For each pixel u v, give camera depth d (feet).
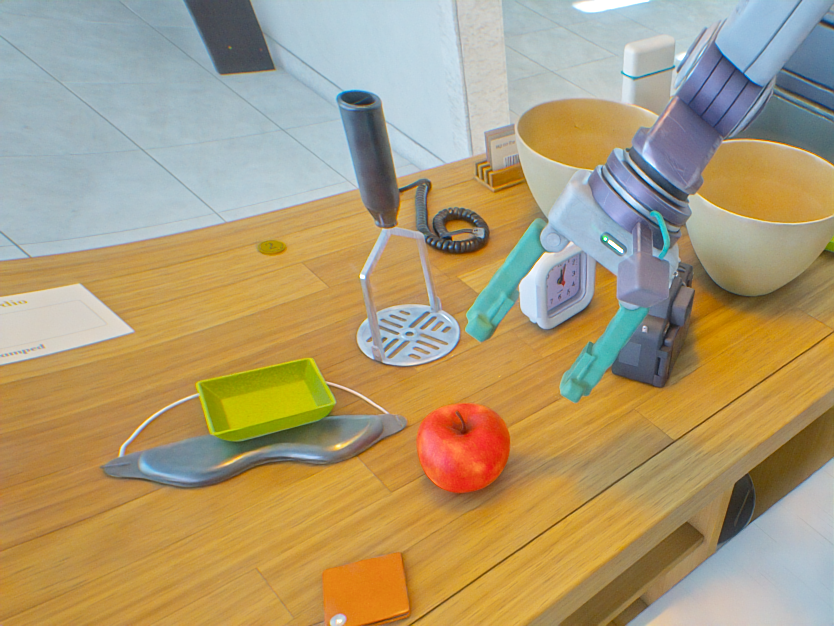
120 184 7.964
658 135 1.395
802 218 2.725
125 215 7.612
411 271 2.534
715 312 2.567
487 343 2.312
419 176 2.989
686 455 2.062
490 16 7.334
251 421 1.920
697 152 1.415
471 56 7.412
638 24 13.585
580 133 2.834
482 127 7.956
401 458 1.944
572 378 1.706
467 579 1.708
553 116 2.748
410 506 1.838
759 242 2.317
